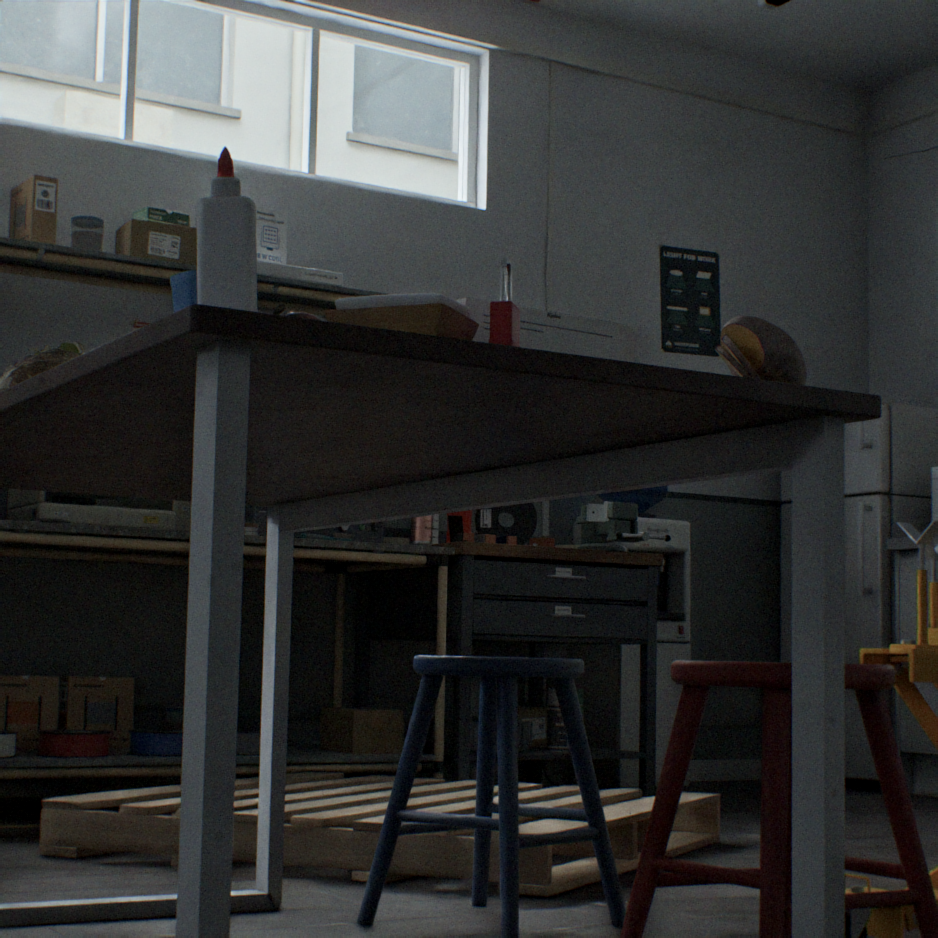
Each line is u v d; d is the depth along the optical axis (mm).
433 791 4156
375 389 1700
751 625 6615
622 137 6472
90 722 4946
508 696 2730
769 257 6810
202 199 1492
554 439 2054
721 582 6554
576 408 1799
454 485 2477
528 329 1746
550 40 6332
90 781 5200
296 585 5622
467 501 2442
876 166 7091
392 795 2823
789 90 6936
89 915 2775
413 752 2826
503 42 6184
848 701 6166
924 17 6351
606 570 5351
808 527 1817
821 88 7030
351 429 2003
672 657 5963
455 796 3974
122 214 5407
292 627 5603
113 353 1586
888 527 6116
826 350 6932
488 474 2396
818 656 1790
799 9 6300
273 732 2968
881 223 7042
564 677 2782
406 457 2271
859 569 6080
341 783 4308
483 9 6186
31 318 5228
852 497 6229
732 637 6561
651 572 5442
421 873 3265
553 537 6167
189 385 1700
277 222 5417
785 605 6495
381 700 5752
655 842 2230
